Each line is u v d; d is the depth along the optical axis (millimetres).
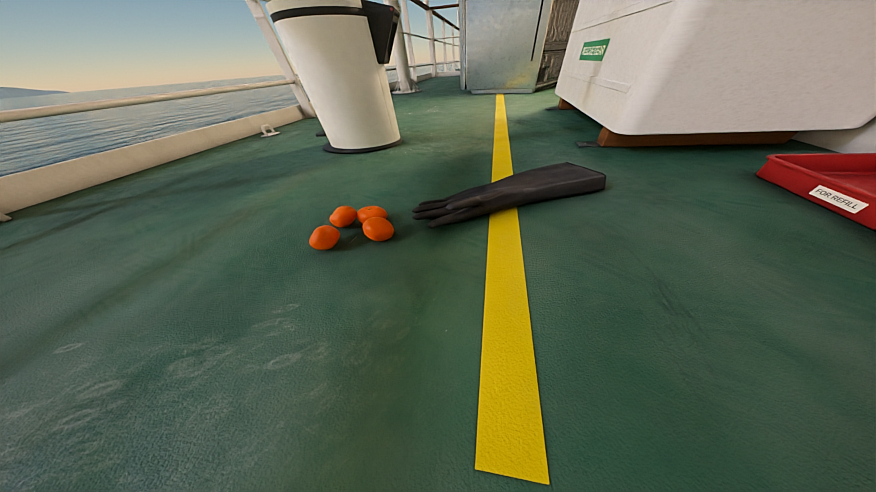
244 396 219
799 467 160
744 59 439
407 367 230
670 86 487
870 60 418
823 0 373
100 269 389
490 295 292
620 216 410
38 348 276
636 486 158
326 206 515
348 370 232
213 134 1029
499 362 227
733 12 396
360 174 655
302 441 190
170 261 393
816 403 187
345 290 316
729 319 248
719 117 519
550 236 379
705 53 440
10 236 501
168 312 306
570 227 395
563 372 218
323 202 531
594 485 160
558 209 442
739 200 426
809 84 454
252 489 170
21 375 250
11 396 234
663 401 195
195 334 277
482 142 824
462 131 968
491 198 418
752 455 166
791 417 181
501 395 205
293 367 238
